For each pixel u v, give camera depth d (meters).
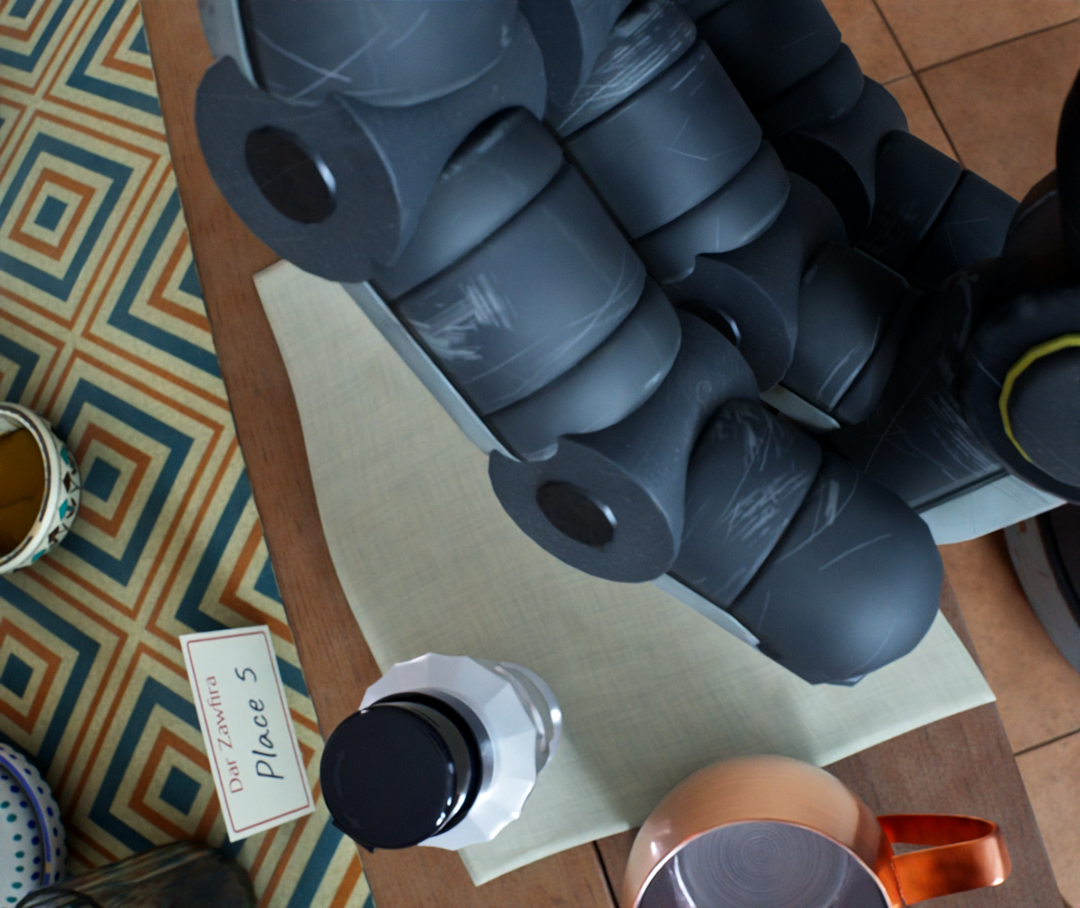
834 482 0.091
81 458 0.459
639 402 0.089
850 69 0.121
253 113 0.076
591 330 0.085
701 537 0.091
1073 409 0.084
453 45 0.070
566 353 0.085
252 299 0.453
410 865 0.398
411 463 0.423
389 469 0.425
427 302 0.083
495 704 0.316
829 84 0.119
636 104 0.097
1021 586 1.040
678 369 0.094
